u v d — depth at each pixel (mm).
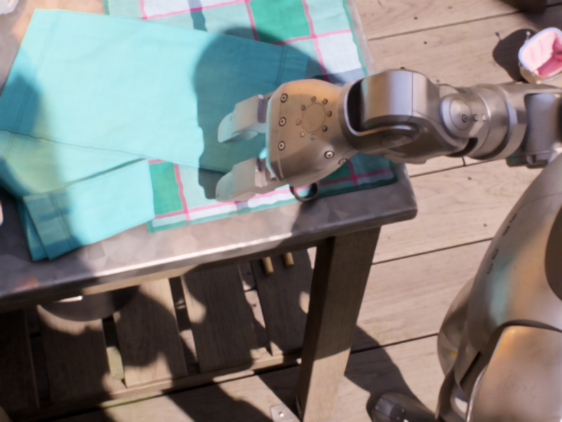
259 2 1160
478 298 832
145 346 1641
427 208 2022
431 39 2166
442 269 1975
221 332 1654
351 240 1171
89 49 1128
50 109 1099
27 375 1618
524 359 747
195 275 1688
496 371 753
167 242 1050
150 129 1092
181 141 1089
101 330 1649
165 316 1661
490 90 981
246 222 1061
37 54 1124
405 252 1986
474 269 1977
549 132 1002
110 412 1853
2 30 1137
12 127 1090
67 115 1097
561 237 770
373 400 1876
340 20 1154
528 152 1008
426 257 1983
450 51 2157
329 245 1198
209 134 1093
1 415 1540
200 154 1084
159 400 1864
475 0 2206
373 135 902
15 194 1038
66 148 1081
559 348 741
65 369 1623
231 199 1027
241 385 1879
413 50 2155
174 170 1079
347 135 915
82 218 1039
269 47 1135
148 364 1630
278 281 1689
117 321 1655
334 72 1129
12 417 1616
